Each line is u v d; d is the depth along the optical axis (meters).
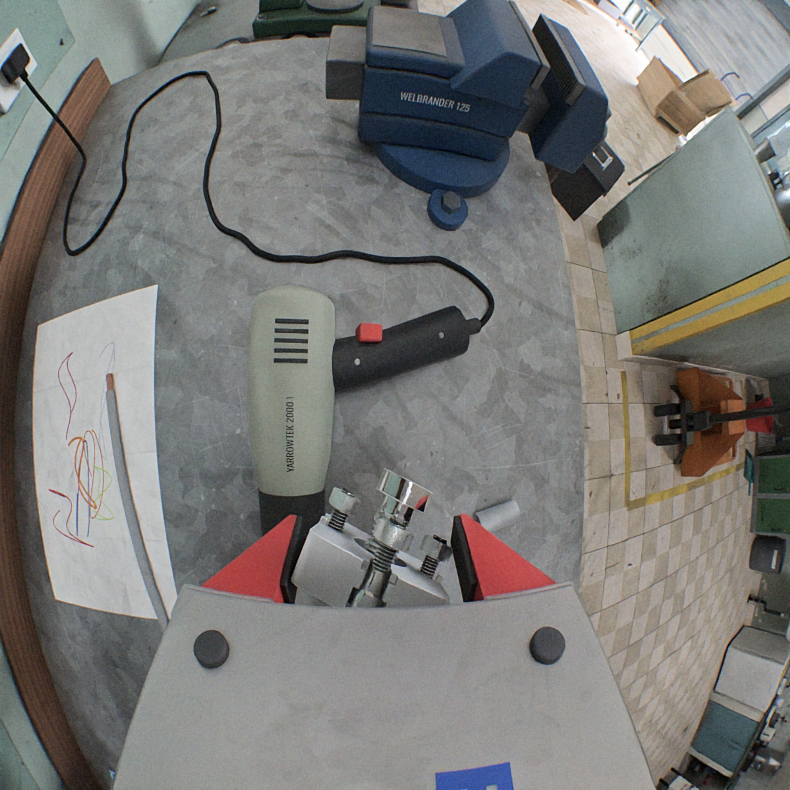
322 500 0.245
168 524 0.256
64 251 0.259
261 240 0.296
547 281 0.337
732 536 1.491
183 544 0.256
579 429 0.324
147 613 0.240
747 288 0.625
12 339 0.218
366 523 0.283
